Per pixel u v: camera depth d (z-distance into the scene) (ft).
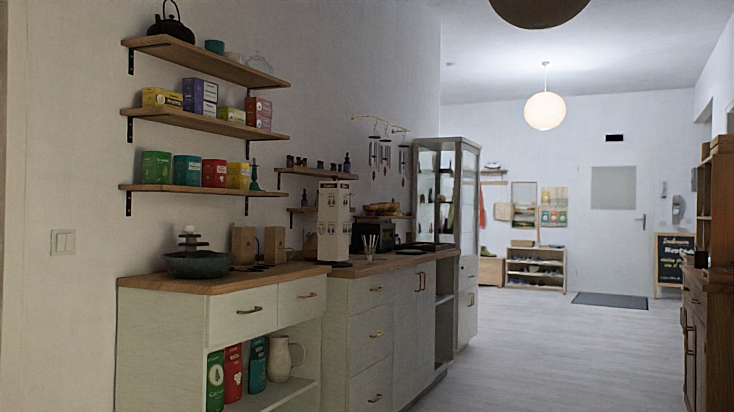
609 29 17.707
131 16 6.496
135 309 6.203
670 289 25.913
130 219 6.514
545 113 20.880
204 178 7.229
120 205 6.384
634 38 18.584
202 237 7.612
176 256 6.750
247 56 8.452
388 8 13.340
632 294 26.476
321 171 9.753
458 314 14.337
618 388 12.355
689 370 10.051
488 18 16.834
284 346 7.864
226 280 6.195
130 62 6.464
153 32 6.354
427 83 16.002
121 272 6.412
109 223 6.255
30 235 5.446
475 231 16.042
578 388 12.277
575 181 27.655
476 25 17.476
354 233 11.272
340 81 11.179
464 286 14.834
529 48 19.831
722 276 7.775
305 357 8.090
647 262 26.225
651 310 22.528
